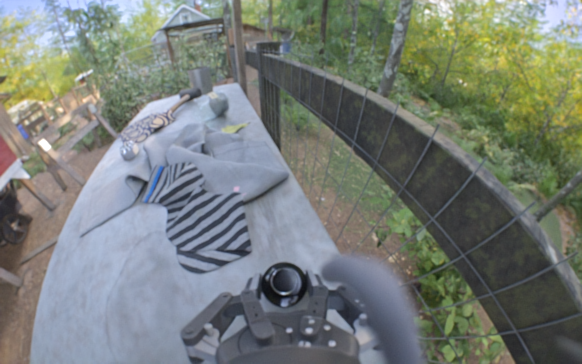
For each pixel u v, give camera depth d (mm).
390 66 1139
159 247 190
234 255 193
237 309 112
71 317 81
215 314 90
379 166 206
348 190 1433
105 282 135
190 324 75
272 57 467
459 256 114
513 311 52
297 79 355
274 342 69
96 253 160
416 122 149
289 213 247
